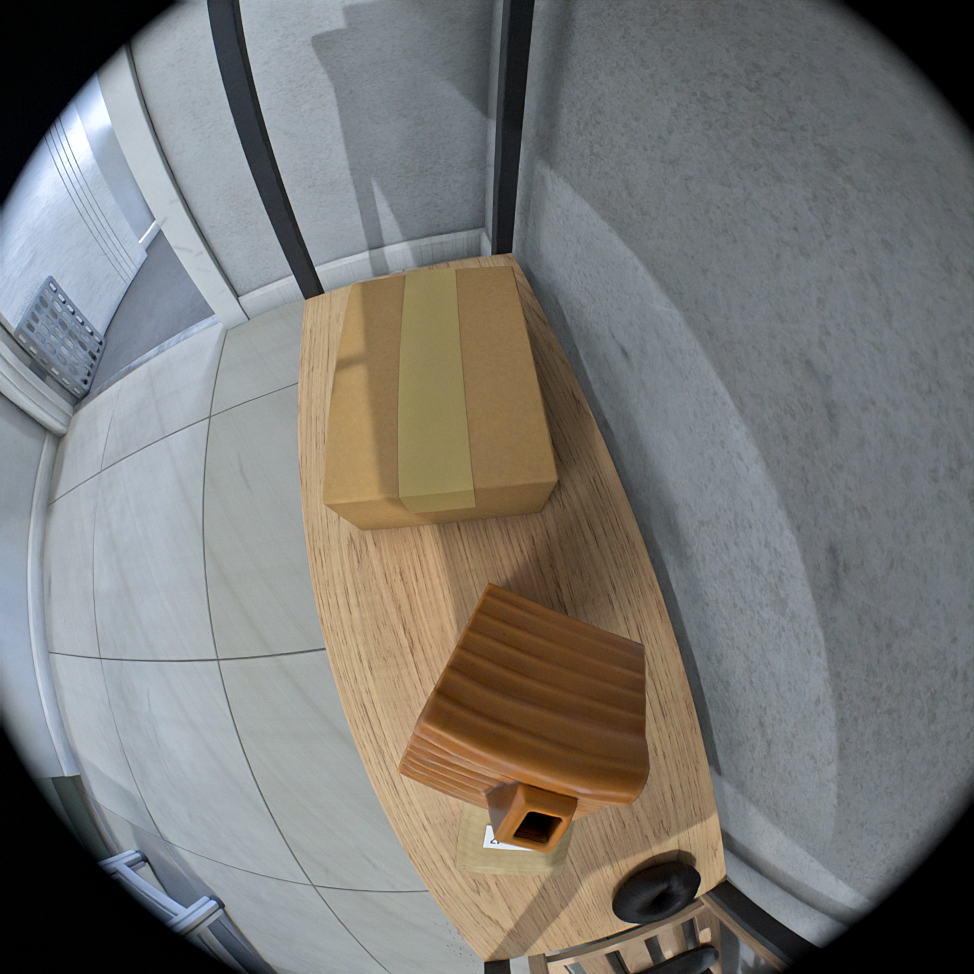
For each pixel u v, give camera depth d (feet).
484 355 0.869
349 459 0.746
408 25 0.692
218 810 0.823
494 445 0.778
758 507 0.635
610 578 0.954
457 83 1.117
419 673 0.827
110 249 1.792
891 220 0.180
